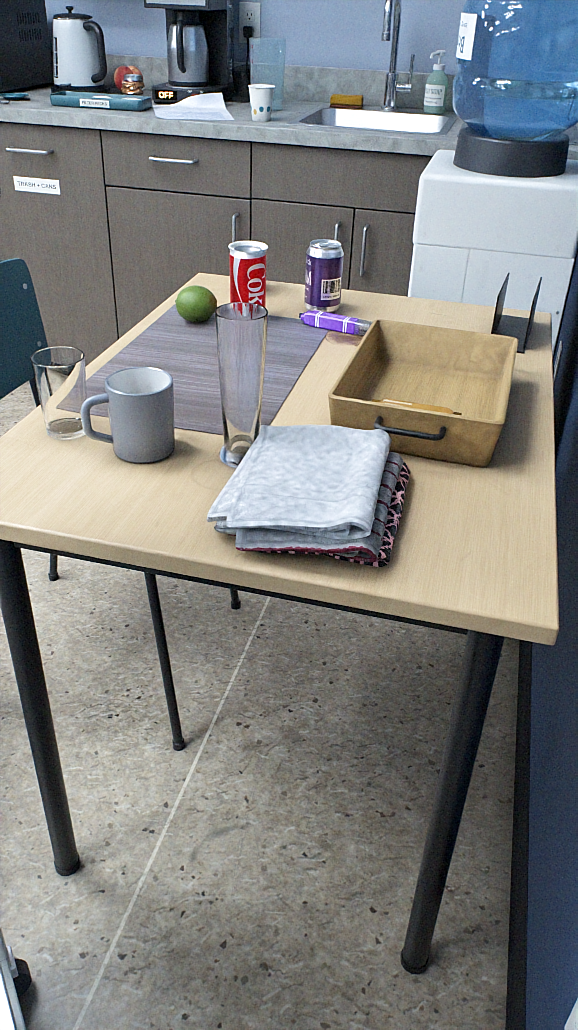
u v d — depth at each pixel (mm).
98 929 1263
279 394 1176
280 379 1220
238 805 1459
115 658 1761
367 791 1493
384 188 2192
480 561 854
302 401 1163
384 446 930
